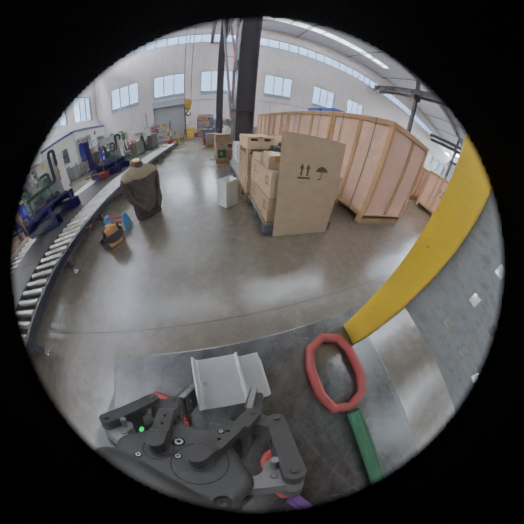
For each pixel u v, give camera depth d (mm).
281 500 69
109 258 1263
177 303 1043
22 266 672
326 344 238
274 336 246
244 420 85
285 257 1430
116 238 1259
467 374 54
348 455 111
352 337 237
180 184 2567
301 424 154
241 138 1841
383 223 2157
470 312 68
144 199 1591
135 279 1136
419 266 123
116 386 153
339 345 229
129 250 1358
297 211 1505
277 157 1202
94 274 1109
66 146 3443
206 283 1181
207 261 1333
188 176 2893
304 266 1371
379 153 1373
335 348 233
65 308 812
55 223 1164
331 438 135
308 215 1566
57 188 1209
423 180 3702
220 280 1211
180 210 1901
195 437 64
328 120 1932
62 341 629
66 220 1310
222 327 963
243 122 2722
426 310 121
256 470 106
